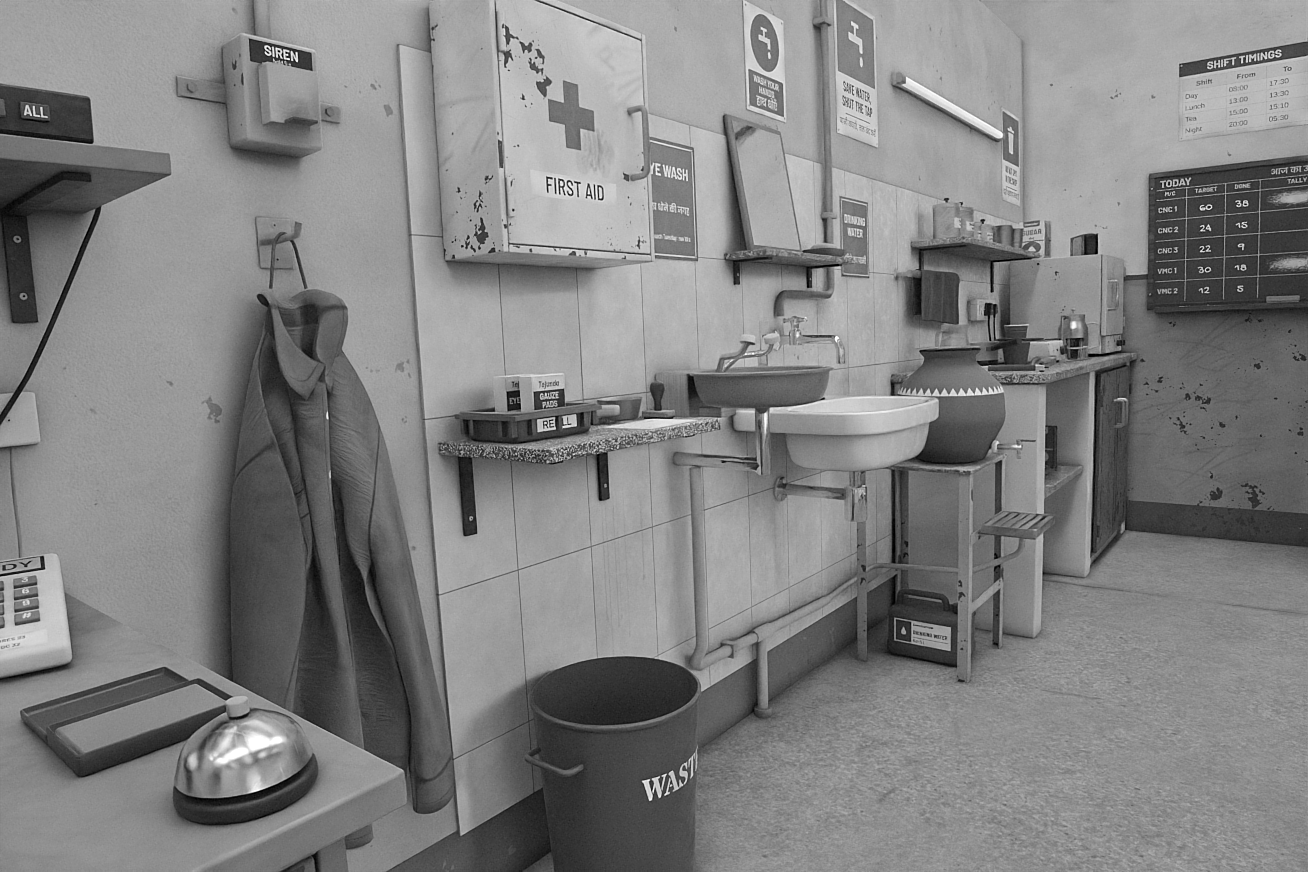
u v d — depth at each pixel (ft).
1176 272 12.083
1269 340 11.486
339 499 3.925
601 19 4.696
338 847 1.708
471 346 4.709
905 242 9.492
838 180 8.127
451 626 4.685
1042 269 11.903
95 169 2.484
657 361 6.031
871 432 6.142
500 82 4.150
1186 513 12.427
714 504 6.684
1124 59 12.165
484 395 4.799
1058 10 12.636
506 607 5.002
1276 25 10.929
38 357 3.008
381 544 3.920
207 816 1.515
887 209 9.065
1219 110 11.490
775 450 7.396
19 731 1.934
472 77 4.208
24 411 3.011
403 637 4.005
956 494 9.042
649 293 5.925
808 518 7.939
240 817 1.522
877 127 8.834
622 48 4.847
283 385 3.753
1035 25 12.875
